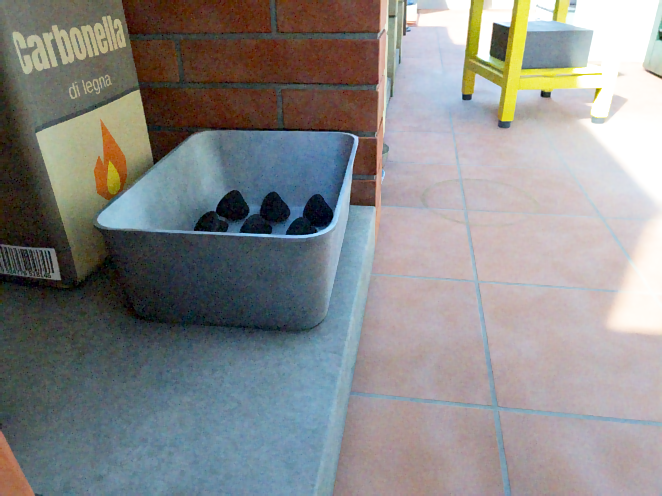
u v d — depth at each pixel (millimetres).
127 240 478
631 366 592
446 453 494
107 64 606
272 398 443
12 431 415
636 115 1525
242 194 775
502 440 506
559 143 1305
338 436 472
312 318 514
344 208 624
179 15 692
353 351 567
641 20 2211
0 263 594
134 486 369
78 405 439
